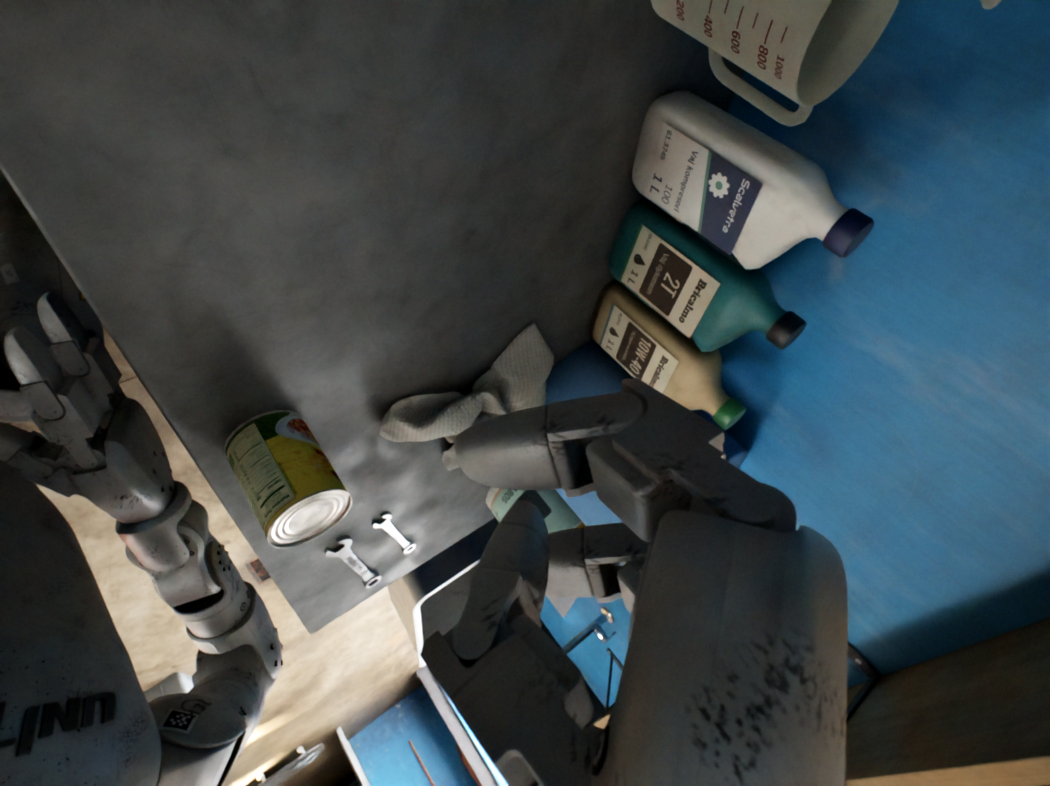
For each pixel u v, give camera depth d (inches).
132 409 16.61
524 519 6.64
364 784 195.92
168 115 11.75
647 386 6.12
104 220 12.36
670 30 19.23
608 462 5.52
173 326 15.18
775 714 3.35
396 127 15.27
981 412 21.77
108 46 10.39
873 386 24.91
